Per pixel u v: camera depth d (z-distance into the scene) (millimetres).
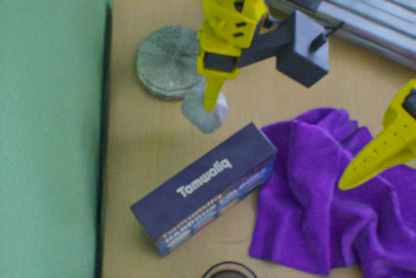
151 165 738
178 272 688
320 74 567
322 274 675
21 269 434
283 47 569
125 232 707
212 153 624
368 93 771
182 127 757
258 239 697
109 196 724
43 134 504
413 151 452
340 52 795
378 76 780
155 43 791
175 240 657
